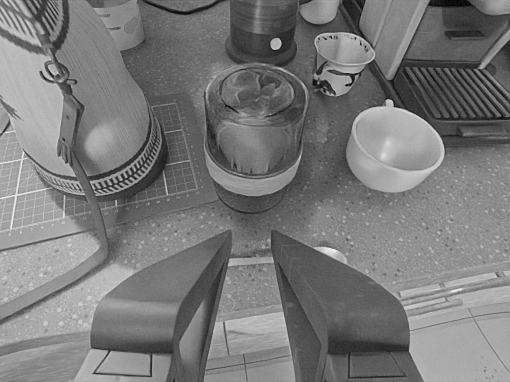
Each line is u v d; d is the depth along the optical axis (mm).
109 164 239
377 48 428
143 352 66
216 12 544
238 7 389
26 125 207
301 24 533
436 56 387
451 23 350
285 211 309
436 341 1076
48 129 196
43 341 243
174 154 341
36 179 313
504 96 365
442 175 347
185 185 318
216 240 123
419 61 391
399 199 325
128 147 243
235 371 999
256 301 257
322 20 517
